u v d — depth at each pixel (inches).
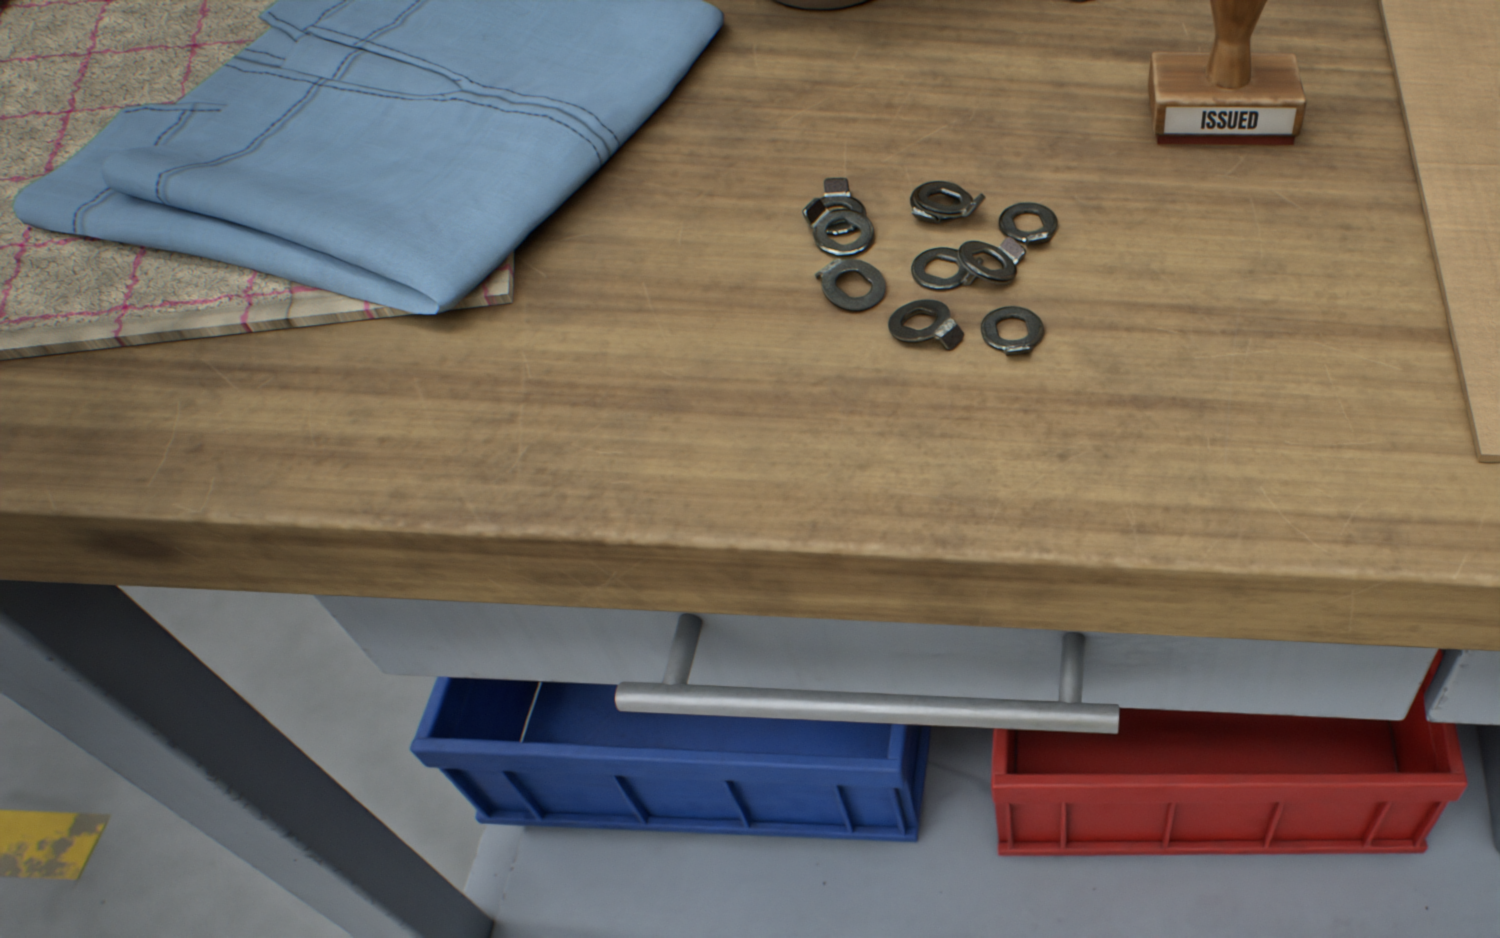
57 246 16.06
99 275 15.82
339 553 14.63
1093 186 18.05
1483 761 42.46
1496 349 16.41
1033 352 16.18
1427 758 38.56
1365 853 40.15
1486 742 42.24
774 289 16.57
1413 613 15.15
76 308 15.50
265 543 14.49
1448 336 16.74
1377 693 21.38
